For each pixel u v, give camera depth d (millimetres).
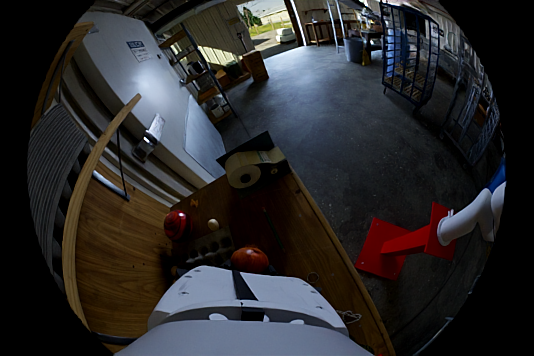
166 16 1073
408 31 1654
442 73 1453
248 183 503
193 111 1425
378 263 790
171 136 772
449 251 187
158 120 667
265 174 546
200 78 2141
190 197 612
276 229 428
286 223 429
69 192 71
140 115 524
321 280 306
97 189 261
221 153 1749
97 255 161
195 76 1802
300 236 394
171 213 461
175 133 839
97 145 119
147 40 735
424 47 1429
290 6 2834
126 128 489
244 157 461
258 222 458
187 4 1069
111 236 249
